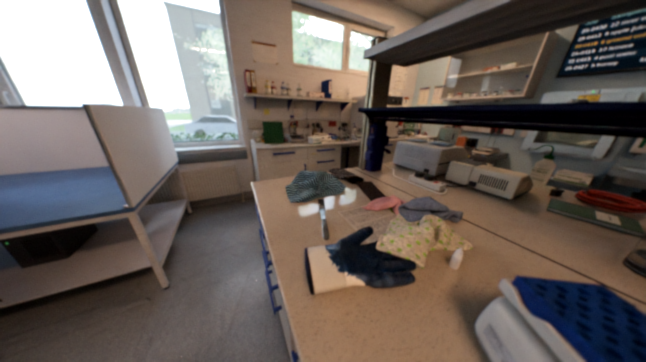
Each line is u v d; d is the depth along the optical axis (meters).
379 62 0.942
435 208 0.612
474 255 0.462
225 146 2.362
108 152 0.886
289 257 0.444
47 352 0.905
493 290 0.368
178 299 1.204
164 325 1.052
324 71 2.558
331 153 2.266
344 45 2.748
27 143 1.443
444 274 0.405
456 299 0.349
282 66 2.289
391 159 2.834
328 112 2.809
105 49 1.683
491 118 0.528
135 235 1.477
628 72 1.571
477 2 0.468
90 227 1.449
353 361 0.257
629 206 0.659
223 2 1.943
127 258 1.244
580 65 1.759
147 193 1.201
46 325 1.021
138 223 1.056
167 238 1.455
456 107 0.551
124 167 0.987
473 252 0.473
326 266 0.368
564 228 0.582
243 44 2.028
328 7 2.346
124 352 0.923
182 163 2.133
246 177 2.567
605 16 0.456
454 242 0.497
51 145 1.511
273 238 0.510
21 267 1.123
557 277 0.399
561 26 0.528
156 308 1.142
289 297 0.347
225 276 1.387
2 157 1.403
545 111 0.394
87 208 0.984
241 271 1.436
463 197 0.799
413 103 3.552
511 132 2.303
